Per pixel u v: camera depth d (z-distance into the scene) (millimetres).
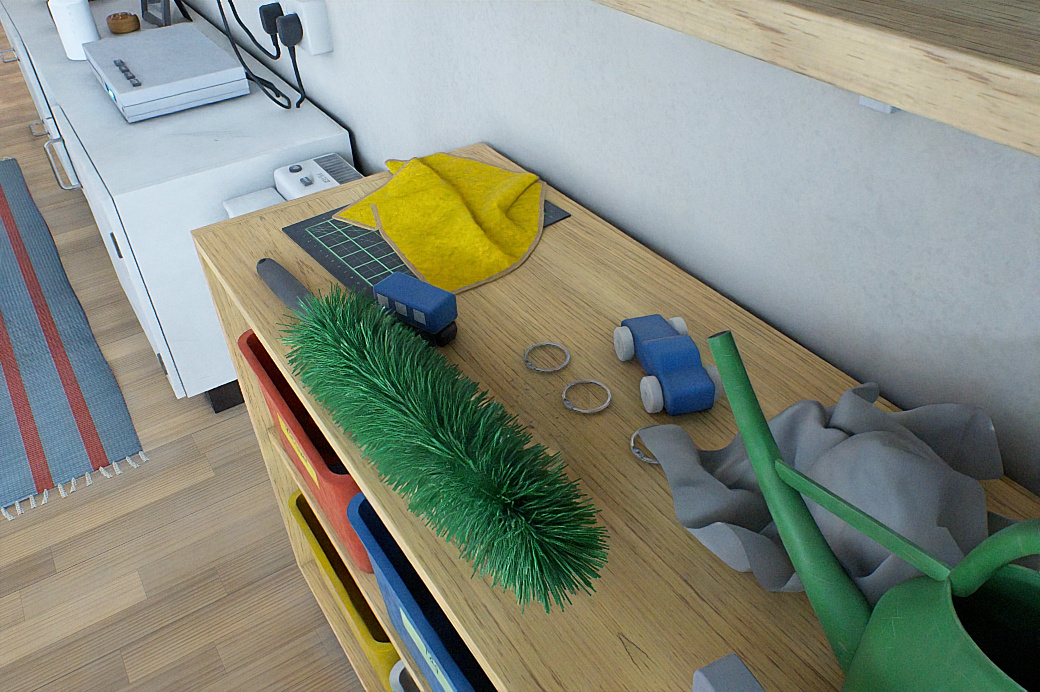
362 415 536
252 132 1434
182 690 1114
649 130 764
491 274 774
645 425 608
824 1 266
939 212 544
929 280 569
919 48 232
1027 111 214
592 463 580
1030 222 495
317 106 1564
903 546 367
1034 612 372
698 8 297
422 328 671
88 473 1446
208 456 1468
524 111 939
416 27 1092
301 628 1182
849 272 626
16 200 2299
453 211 850
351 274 786
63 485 1428
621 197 840
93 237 2120
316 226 863
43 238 2118
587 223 847
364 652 1058
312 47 1362
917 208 557
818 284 657
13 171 2452
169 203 1313
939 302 569
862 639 388
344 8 1277
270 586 1241
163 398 1600
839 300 644
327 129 1429
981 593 385
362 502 724
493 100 989
